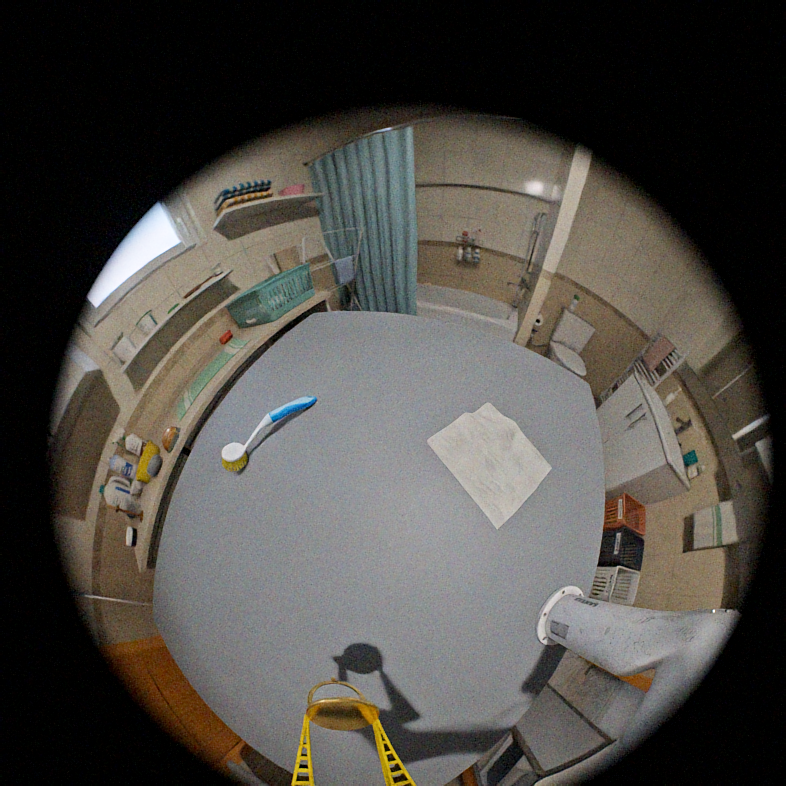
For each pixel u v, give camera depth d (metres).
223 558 0.250
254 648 0.175
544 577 0.237
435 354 0.439
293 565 0.259
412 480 0.313
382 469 0.322
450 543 0.273
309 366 0.447
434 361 0.427
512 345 0.471
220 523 0.281
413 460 0.327
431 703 0.149
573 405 0.378
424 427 0.352
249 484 0.316
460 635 0.212
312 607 0.231
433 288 1.443
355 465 0.326
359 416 0.366
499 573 0.249
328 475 0.320
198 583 0.213
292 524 0.287
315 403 0.388
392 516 0.292
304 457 0.336
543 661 0.163
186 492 0.309
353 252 0.788
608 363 1.095
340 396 0.391
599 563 0.717
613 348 0.926
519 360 0.439
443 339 0.470
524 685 0.144
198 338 0.456
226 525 0.280
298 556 0.265
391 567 0.261
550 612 0.198
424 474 0.317
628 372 0.899
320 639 0.207
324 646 0.201
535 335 1.445
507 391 0.388
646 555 0.455
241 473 0.327
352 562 0.264
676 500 0.336
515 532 0.273
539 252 0.561
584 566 0.232
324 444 0.345
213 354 0.587
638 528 0.610
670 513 0.364
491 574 0.250
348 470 0.323
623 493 0.652
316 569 0.258
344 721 0.052
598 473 0.303
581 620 0.130
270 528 0.282
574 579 0.225
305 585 0.246
